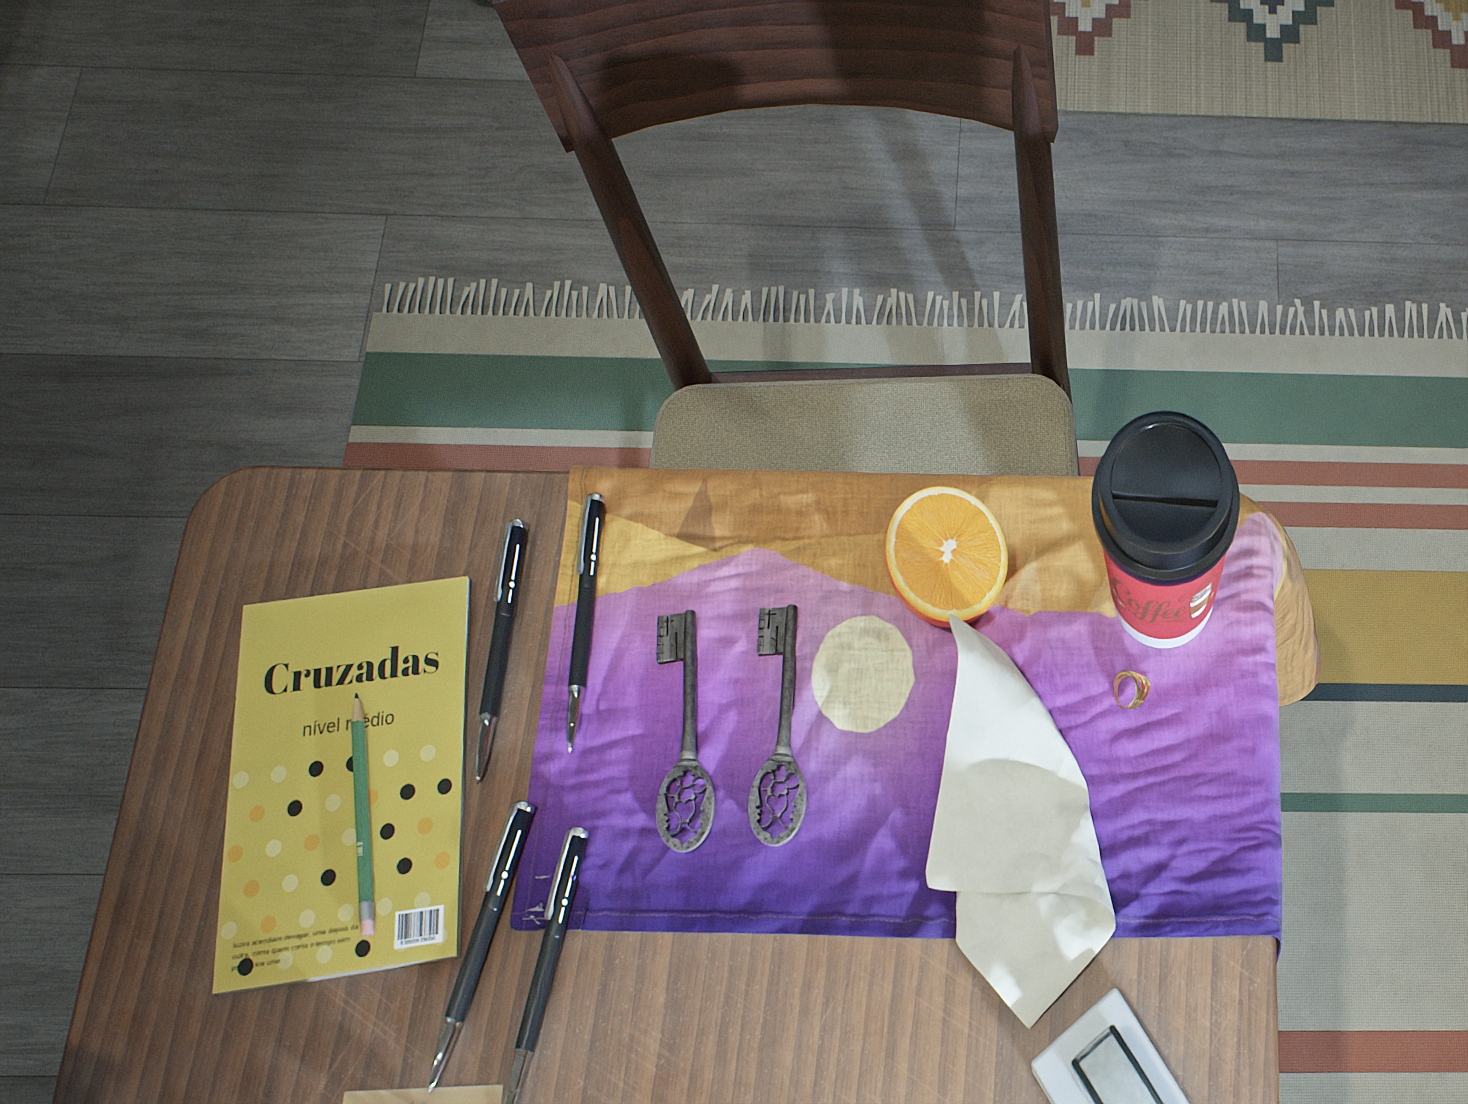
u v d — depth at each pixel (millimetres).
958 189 1859
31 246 1763
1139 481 765
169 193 1796
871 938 808
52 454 1682
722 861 815
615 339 1763
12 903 1526
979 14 976
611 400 1737
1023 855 800
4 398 1701
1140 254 1844
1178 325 1812
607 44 980
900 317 1798
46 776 1569
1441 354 1818
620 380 1746
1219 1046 800
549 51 967
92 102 1830
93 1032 771
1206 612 850
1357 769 1646
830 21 997
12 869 1537
